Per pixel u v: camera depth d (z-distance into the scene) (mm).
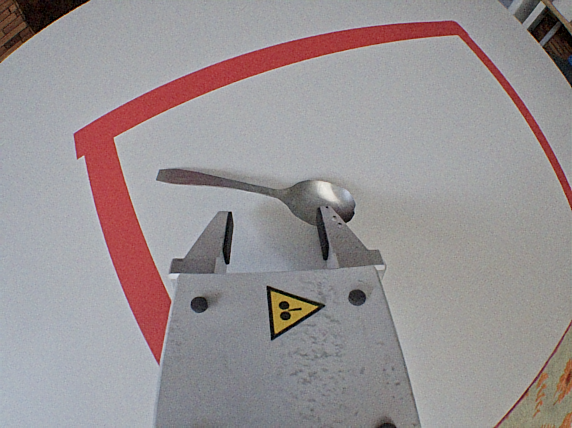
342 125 202
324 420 61
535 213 206
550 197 216
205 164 183
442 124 216
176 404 63
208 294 94
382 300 92
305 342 81
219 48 214
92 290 152
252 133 193
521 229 198
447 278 179
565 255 199
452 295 176
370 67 224
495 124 228
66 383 129
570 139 257
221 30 221
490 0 351
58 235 158
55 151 174
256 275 101
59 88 190
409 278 176
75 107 186
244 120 195
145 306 154
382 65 227
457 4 303
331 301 92
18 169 165
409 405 62
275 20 231
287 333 83
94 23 218
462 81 239
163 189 175
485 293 178
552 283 188
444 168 203
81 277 153
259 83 206
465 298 176
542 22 574
